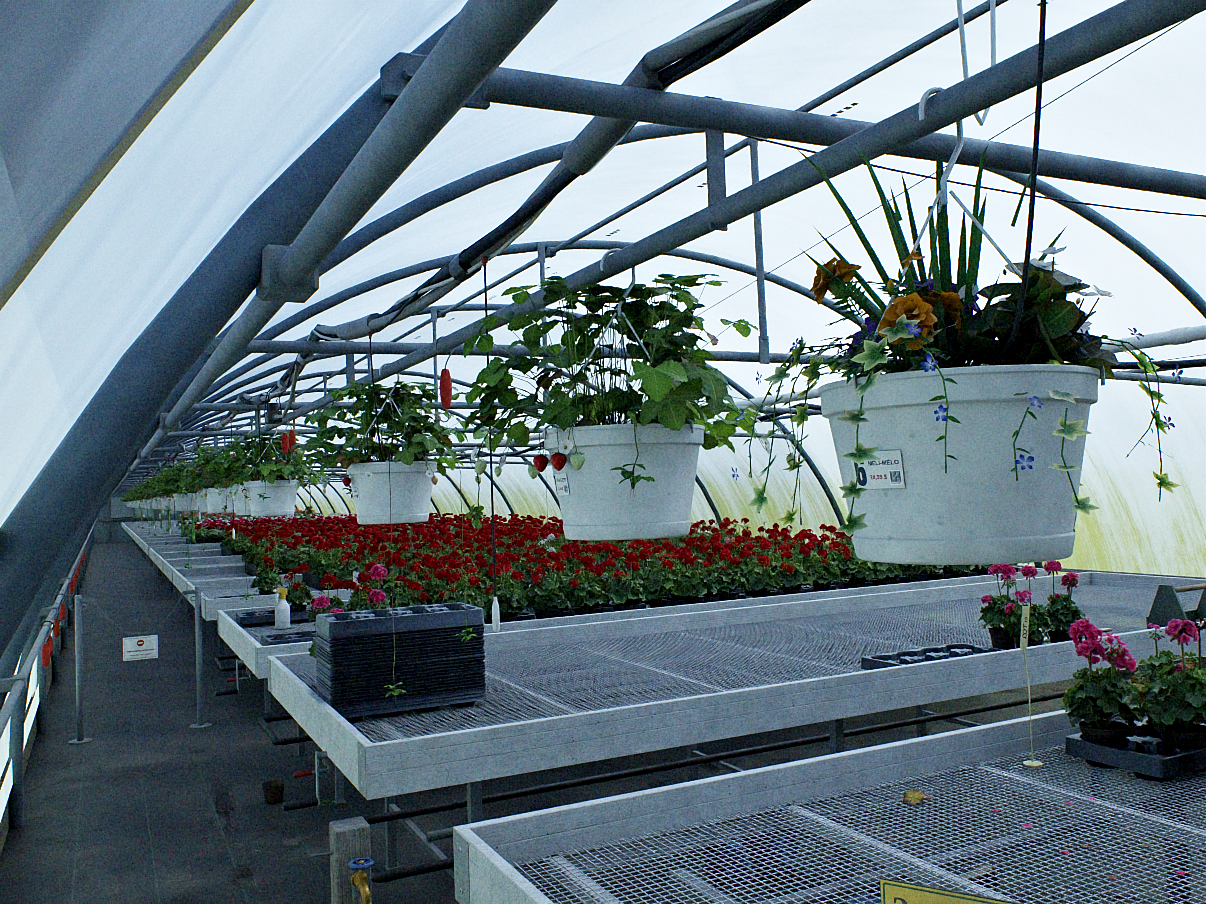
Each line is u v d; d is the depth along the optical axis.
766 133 1.387
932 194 5.329
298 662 4.316
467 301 7.646
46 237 0.361
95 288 0.593
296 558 9.160
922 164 4.981
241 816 4.855
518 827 2.048
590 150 1.471
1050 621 4.057
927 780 2.484
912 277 0.981
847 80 3.728
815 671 3.934
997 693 6.982
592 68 2.754
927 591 5.954
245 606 6.955
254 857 4.292
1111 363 0.892
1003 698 6.820
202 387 2.066
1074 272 5.790
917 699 3.560
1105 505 7.339
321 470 2.932
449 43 0.555
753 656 4.340
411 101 0.627
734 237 6.338
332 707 3.283
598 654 4.531
